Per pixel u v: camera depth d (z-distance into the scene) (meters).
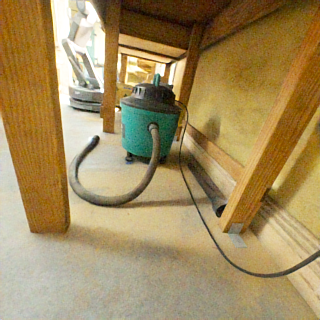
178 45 1.097
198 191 0.709
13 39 0.231
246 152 0.640
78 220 0.459
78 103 1.691
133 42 1.278
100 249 0.393
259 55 0.624
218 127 0.868
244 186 0.435
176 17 0.990
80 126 1.259
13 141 0.295
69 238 0.405
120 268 0.362
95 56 7.334
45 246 0.377
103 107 1.151
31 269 0.330
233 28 0.687
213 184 0.791
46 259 0.352
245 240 0.501
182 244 0.448
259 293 0.366
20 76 0.252
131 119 0.750
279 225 0.452
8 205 0.463
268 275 0.320
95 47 7.184
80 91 1.635
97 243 0.406
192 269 0.389
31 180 0.335
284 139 0.378
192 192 0.693
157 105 0.716
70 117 1.448
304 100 0.340
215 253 0.440
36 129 0.291
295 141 0.386
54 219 0.390
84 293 0.309
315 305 0.350
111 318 0.284
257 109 0.606
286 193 0.463
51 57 0.260
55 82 0.281
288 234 0.425
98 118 1.600
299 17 0.479
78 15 1.525
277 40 0.549
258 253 0.465
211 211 0.600
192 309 0.317
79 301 0.297
